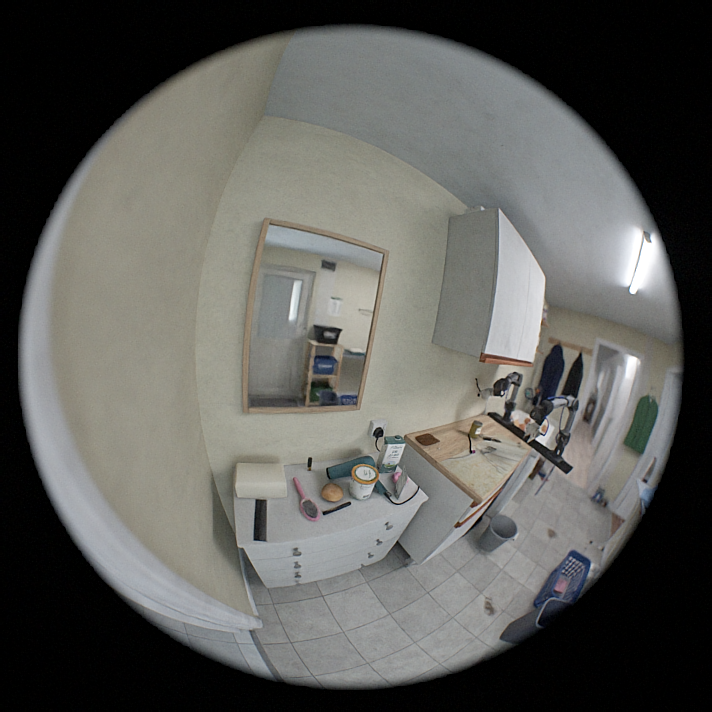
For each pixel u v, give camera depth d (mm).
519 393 2055
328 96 297
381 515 640
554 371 1938
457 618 341
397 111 352
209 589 185
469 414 1451
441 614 416
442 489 823
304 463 883
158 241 211
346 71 161
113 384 143
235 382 668
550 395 1952
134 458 167
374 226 730
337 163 582
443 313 951
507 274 712
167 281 295
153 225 175
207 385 622
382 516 635
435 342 996
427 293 932
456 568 791
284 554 497
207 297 554
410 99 271
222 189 439
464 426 1300
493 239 661
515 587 398
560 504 1065
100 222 56
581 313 1559
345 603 577
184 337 457
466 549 952
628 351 800
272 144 452
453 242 868
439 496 828
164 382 330
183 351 457
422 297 924
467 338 822
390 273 819
